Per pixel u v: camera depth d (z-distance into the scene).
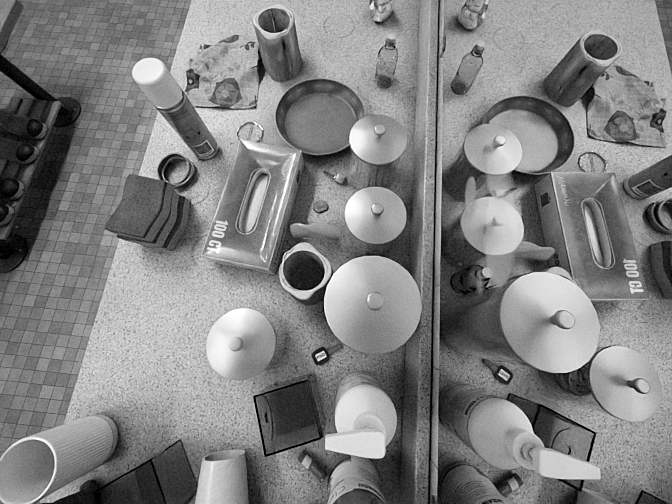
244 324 0.395
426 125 0.503
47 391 1.265
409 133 0.602
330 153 0.556
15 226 1.452
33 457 0.397
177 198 0.528
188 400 0.474
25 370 1.286
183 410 0.470
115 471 0.449
